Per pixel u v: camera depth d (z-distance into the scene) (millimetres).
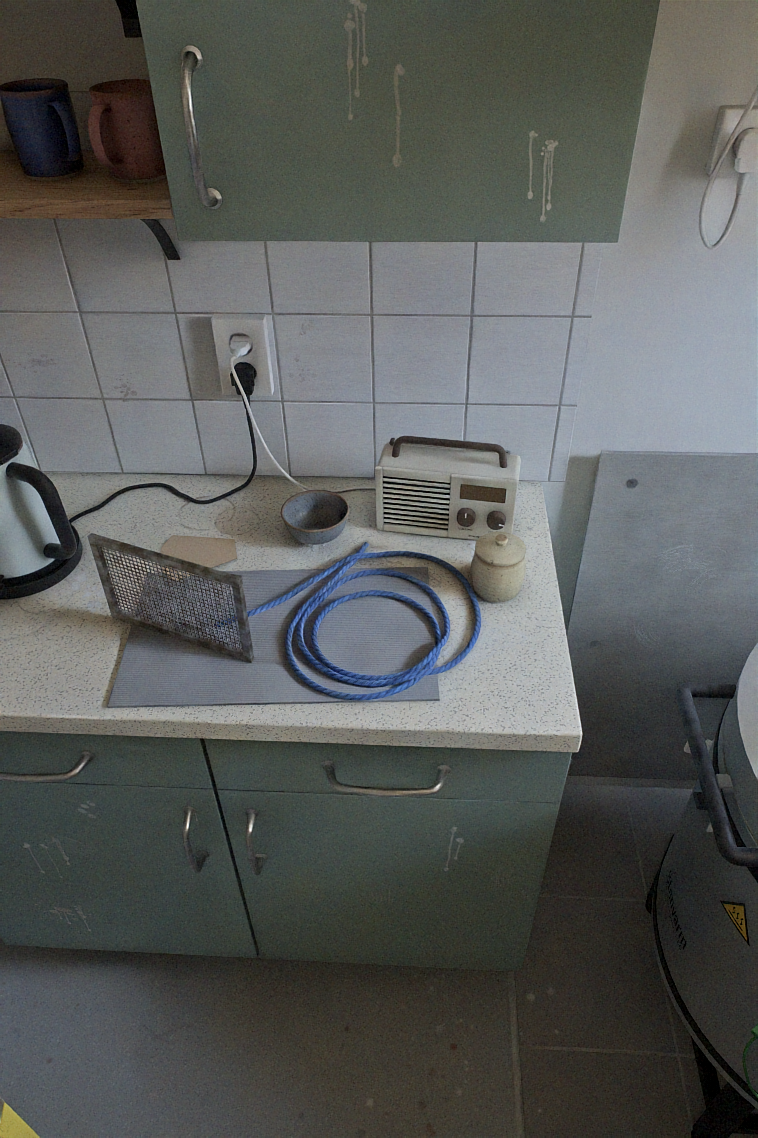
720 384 1291
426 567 1252
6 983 1662
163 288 1233
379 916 1405
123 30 1020
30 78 1061
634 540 1466
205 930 1479
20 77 1061
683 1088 1502
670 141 1067
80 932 1514
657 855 1852
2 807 1241
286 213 862
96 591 1229
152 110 946
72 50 1038
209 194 833
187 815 1204
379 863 1287
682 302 1207
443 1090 1505
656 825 1909
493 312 1229
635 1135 1447
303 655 1117
